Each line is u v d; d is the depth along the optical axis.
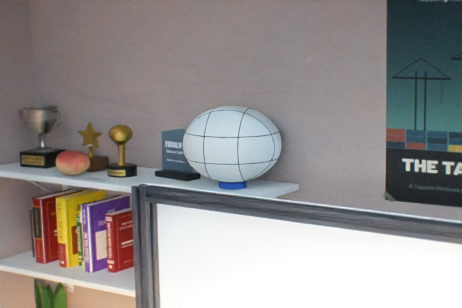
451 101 2.009
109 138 2.543
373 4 2.061
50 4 2.560
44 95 2.639
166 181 2.296
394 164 2.110
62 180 2.347
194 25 2.323
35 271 2.470
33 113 2.468
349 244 1.409
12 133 2.613
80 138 2.599
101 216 2.455
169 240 1.600
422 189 2.086
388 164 2.118
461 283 1.321
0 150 2.585
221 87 2.318
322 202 2.231
